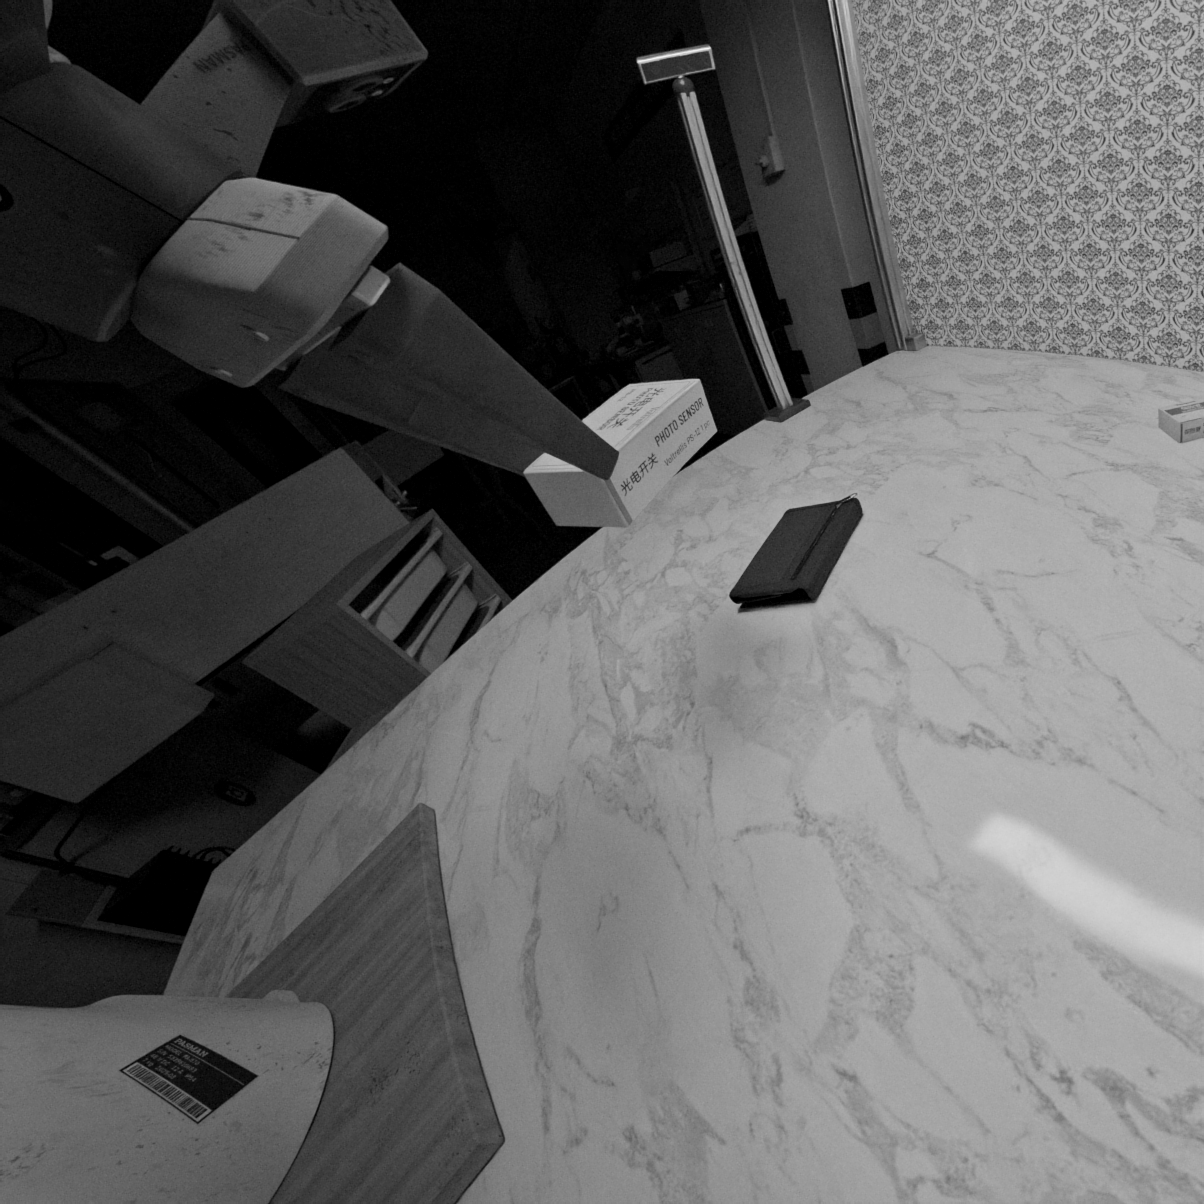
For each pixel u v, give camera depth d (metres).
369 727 0.461
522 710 0.273
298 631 0.333
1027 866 0.224
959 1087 0.153
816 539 0.380
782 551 0.371
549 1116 0.101
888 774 0.257
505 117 1.427
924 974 0.186
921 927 0.201
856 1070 0.153
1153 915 0.208
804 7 0.626
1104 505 0.427
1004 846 0.231
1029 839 0.234
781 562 0.361
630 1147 0.105
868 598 0.356
